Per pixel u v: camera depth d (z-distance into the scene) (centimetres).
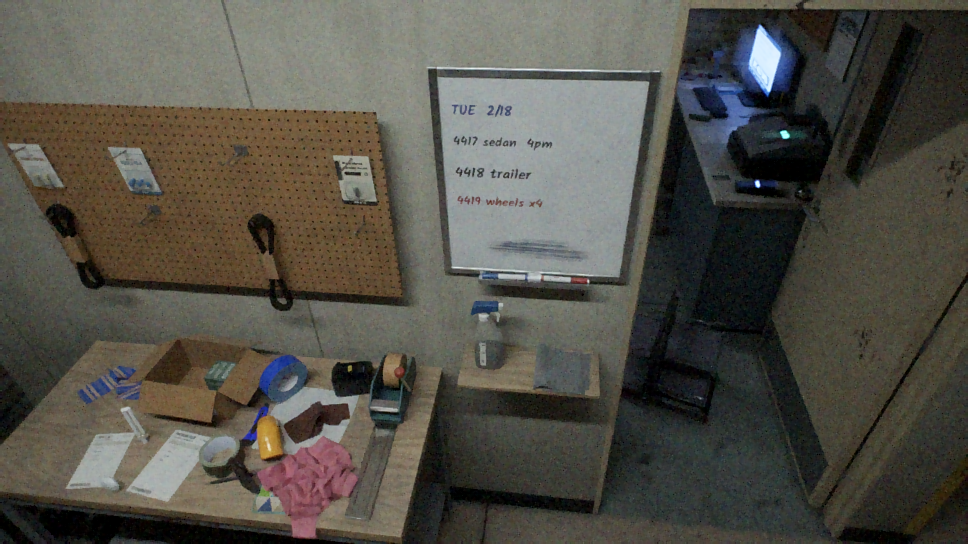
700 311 319.9
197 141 153.7
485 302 171.6
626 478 263.2
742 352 322.5
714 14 425.3
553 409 211.2
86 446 176.9
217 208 166.8
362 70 141.5
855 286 222.3
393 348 201.9
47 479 168.3
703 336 287.4
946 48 177.5
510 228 163.1
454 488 251.7
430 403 186.6
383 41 136.5
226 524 162.6
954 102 172.5
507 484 245.2
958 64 171.7
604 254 164.5
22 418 249.2
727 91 379.4
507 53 134.6
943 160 175.9
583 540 241.3
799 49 341.4
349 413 184.0
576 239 162.5
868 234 215.3
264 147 152.2
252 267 179.3
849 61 280.9
